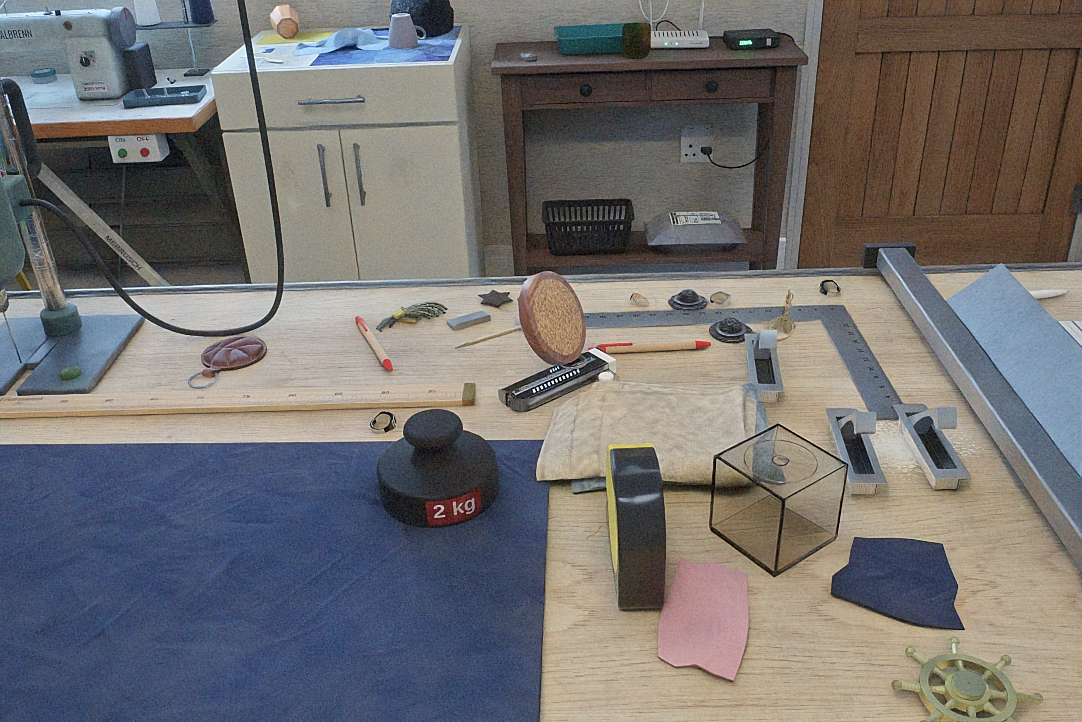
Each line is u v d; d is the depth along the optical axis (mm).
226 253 3128
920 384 1031
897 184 3141
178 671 713
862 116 3031
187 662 721
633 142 3070
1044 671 693
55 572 811
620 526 724
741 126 3040
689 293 1200
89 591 790
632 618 755
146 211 3203
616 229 3218
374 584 787
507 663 710
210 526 858
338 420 1012
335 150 2557
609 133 3057
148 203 3188
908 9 2868
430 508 834
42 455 961
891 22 2879
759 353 1068
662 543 726
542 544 822
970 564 792
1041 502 824
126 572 809
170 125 2486
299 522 858
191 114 2495
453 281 1284
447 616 754
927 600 755
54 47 2594
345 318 1210
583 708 682
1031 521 835
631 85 2702
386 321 1190
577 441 915
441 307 1214
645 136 3060
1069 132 3037
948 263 3269
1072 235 3210
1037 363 955
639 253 3003
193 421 1019
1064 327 1115
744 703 680
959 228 3205
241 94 2485
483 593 774
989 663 685
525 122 3042
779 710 674
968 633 727
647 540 725
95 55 2585
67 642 742
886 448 934
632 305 1213
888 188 3148
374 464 930
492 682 695
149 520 867
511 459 929
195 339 1177
